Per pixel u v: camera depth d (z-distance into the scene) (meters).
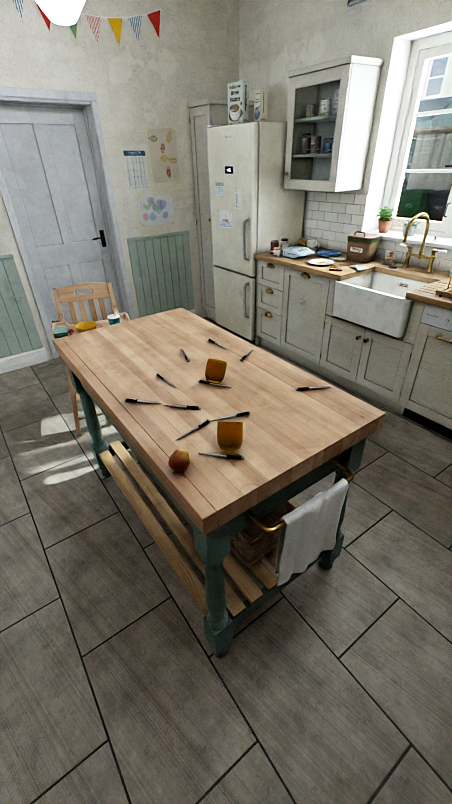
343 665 1.459
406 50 2.618
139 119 3.321
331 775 1.210
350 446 1.236
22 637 1.578
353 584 1.723
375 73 2.621
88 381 1.524
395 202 3.079
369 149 2.882
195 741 1.285
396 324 2.469
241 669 1.455
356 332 2.811
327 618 1.602
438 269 2.755
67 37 2.832
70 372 1.936
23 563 1.863
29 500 2.205
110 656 1.506
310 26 2.944
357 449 1.360
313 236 3.563
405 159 2.925
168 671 1.456
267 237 3.409
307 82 2.759
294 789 1.186
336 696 1.377
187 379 1.515
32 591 1.741
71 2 1.859
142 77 3.205
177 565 1.597
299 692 1.389
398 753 1.249
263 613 1.627
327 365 3.168
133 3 2.972
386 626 1.571
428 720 1.317
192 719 1.333
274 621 1.597
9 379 3.437
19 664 1.495
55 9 1.861
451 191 2.736
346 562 1.815
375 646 1.510
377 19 2.564
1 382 3.394
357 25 2.674
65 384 3.332
